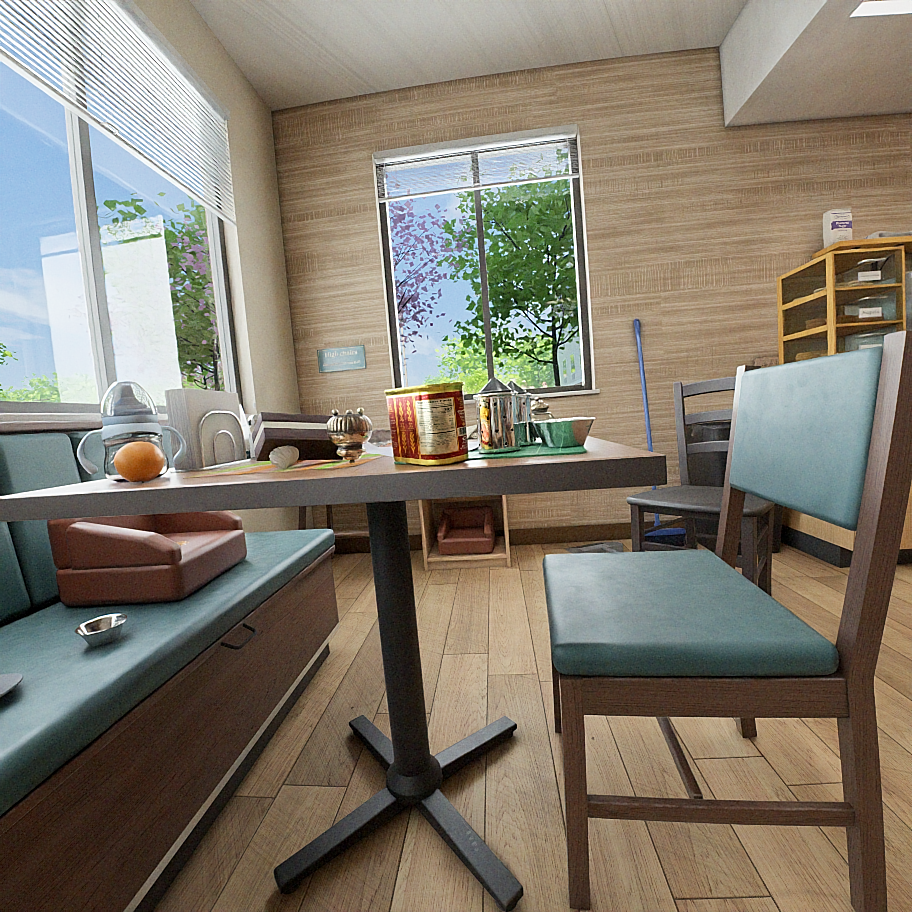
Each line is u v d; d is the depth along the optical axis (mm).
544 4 1905
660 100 2246
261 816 851
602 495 2499
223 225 2043
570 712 603
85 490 477
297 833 808
